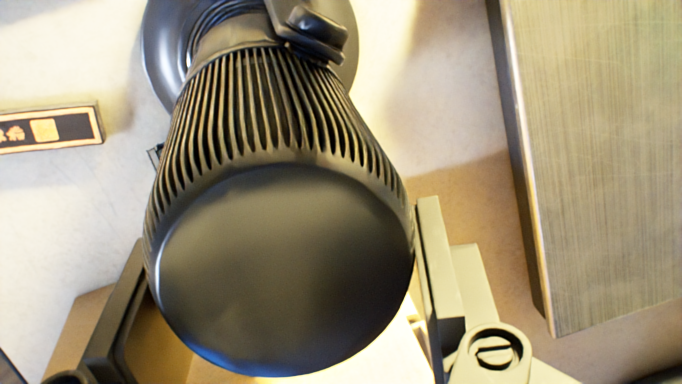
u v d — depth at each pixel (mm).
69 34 305
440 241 121
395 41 333
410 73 343
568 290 376
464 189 384
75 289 372
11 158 329
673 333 475
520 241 410
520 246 412
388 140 360
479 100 357
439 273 113
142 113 329
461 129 364
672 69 317
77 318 349
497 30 313
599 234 359
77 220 351
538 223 349
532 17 292
